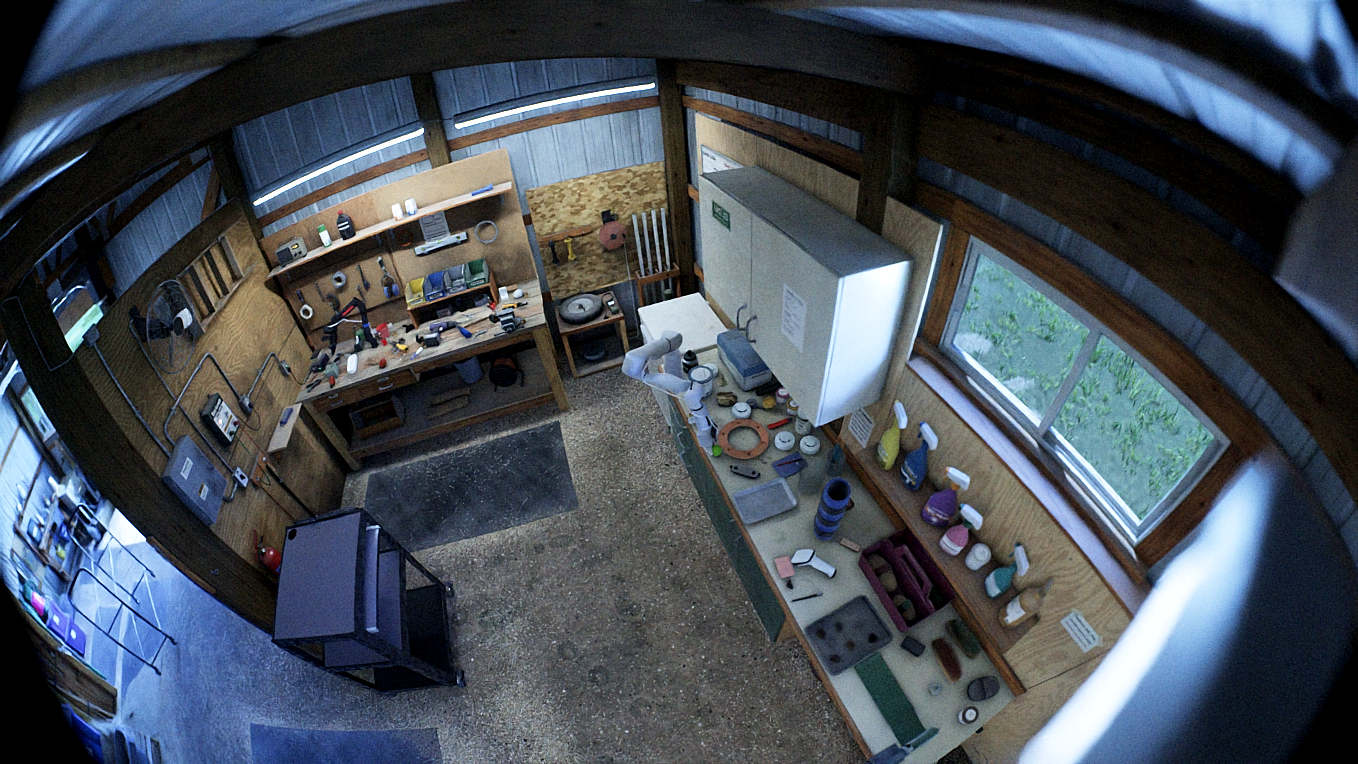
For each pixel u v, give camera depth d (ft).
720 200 6.163
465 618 7.313
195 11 0.584
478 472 10.284
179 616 5.107
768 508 6.229
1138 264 2.184
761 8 2.727
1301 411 0.848
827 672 4.306
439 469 10.344
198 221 6.575
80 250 3.462
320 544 4.932
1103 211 2.367
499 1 2.134
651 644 7.068
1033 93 2.660
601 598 7.812
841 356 4.724
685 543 8.729
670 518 9.218
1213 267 1.539
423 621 6.610
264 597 4.963
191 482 3.909
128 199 4.613
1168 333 2.124
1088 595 2.654
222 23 0.903
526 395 11.282
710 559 8.412
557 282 12.403
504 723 5.699
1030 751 3.075
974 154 3.439
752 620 7.340
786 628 6.184
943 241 4.496
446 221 9.723
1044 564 3.228
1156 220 1.928
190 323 4.296
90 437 1.818
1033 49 1.938
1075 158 2.452
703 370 8.014
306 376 8.999
